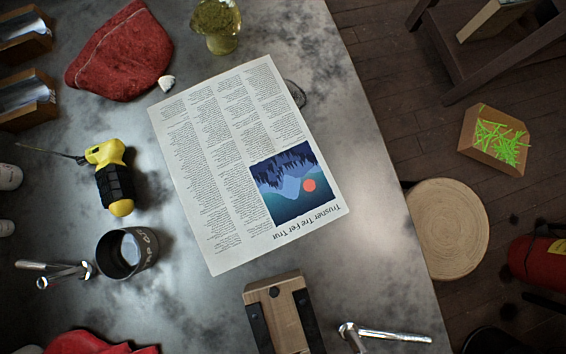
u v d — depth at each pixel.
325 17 0.349
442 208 0.586
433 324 0.283
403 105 1.286
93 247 0.295
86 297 0.285
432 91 1.302
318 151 0.316
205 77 0.332
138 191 0.307
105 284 0.288
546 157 1.250
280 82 0.329
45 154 0.314
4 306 0.280
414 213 0.583
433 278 0.559
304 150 0.316
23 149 0.315
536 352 0.851
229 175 0.310
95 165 0.312
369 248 0.298
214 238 0.298
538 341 1.092
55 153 0.275
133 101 0.326
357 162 0.315
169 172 0.311
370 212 0.305
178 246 0.297
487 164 1.233
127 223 0.300
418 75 1.317
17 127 0.308
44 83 0.311
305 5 0.352
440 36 1.146
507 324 1.108
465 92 1.110
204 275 0.292
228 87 0.327
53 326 0.278
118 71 0.319
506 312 1.118
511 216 1.196
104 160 0.281
